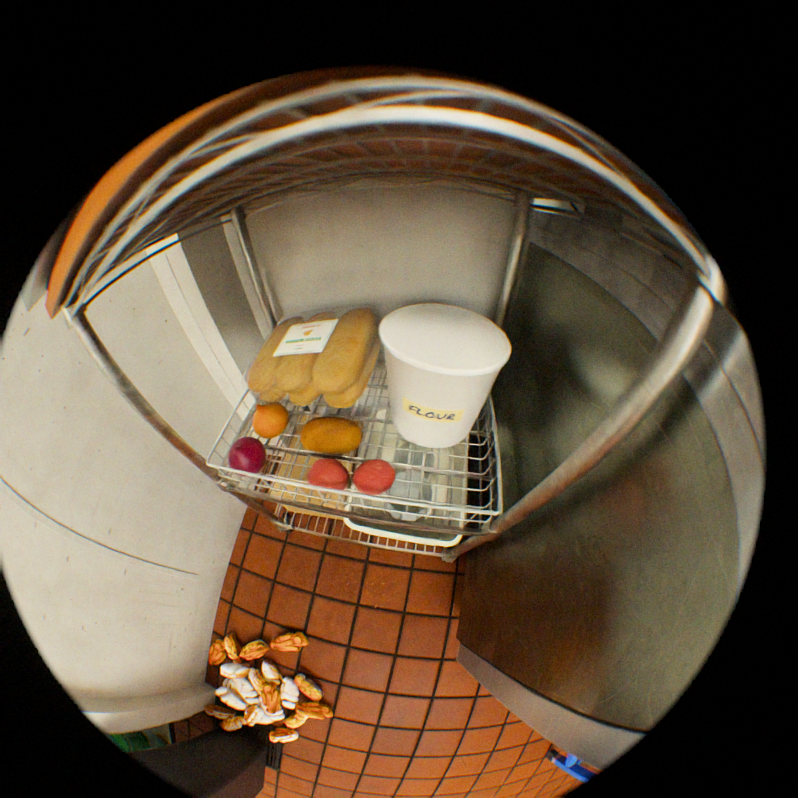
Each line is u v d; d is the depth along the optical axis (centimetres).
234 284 44.6
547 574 22.2
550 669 13.5
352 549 77.7
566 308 21.3
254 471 40.4
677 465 6.9
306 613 66.3
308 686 47.9
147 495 41.4
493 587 37.2
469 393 30.4
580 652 11.0
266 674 50.0
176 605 46.4
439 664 54.8
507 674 21.4
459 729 38.6
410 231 33.5
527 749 23.6
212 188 7.3
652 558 7.8
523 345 37.3
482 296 42.7
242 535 81.2
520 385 39.3
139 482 38.9
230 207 19.4
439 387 29.7
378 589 70.1
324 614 66.1
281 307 53.9
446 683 50.5
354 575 73.0
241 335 53.9
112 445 30.4
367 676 54.1
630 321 10.5
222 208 19.8
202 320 42.2
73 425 19.2
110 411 28.8
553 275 22.4
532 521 29.6
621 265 8.7
